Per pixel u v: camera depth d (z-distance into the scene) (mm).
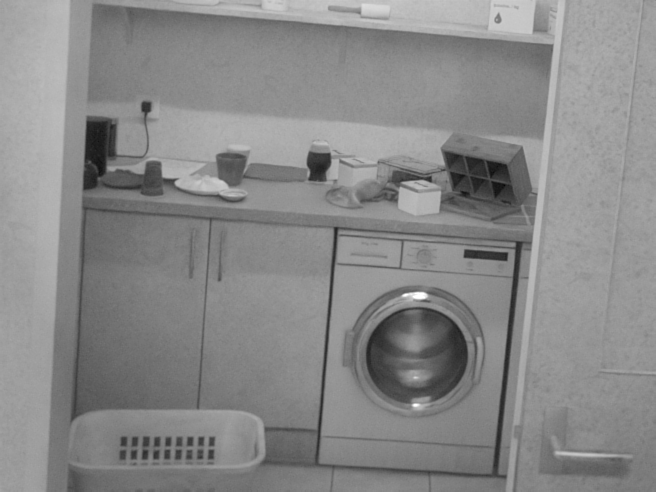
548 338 2015
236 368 3949
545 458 2043
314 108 4424
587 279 2006
